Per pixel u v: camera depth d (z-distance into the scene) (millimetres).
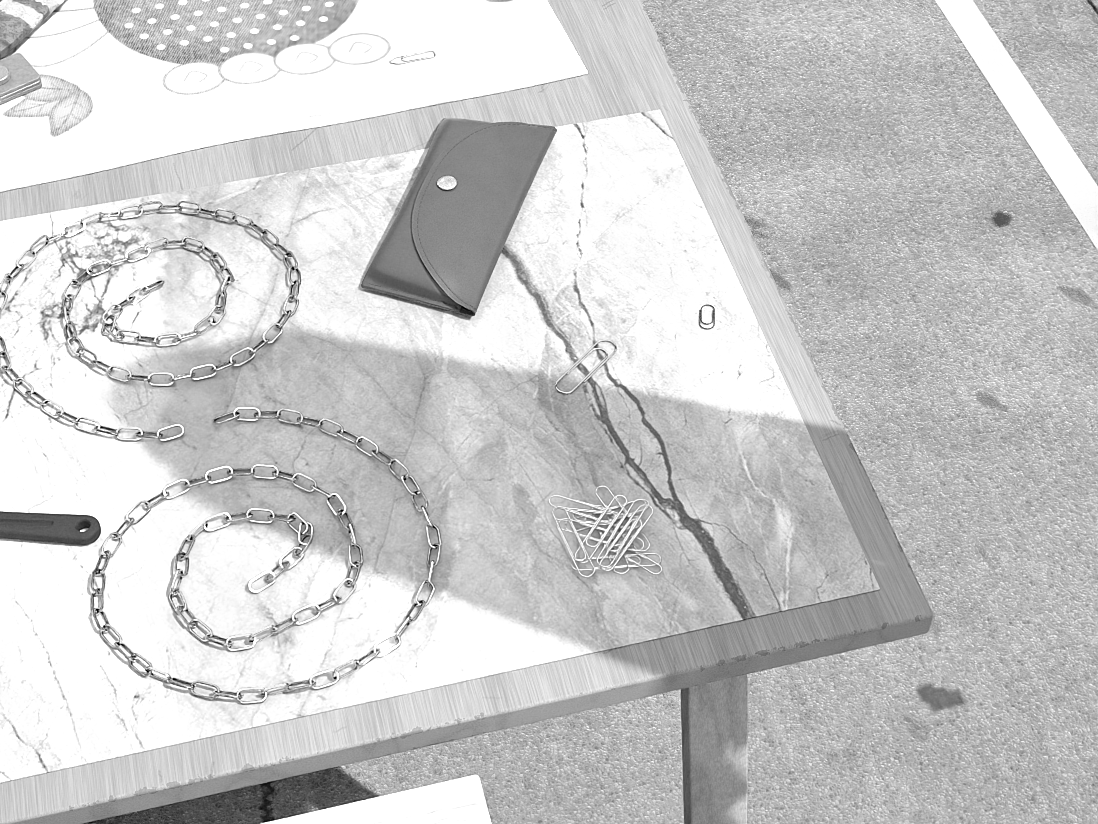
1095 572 1809
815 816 1631
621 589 925
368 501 961
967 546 1829
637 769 1662
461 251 1059
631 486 969
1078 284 2073
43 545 941
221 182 1125
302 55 1206
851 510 960
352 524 948
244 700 881
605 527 951
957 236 2124
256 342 1036
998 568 1812
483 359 1028
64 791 849
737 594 923
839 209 2153
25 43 1213
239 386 1014
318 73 1193
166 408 1003
